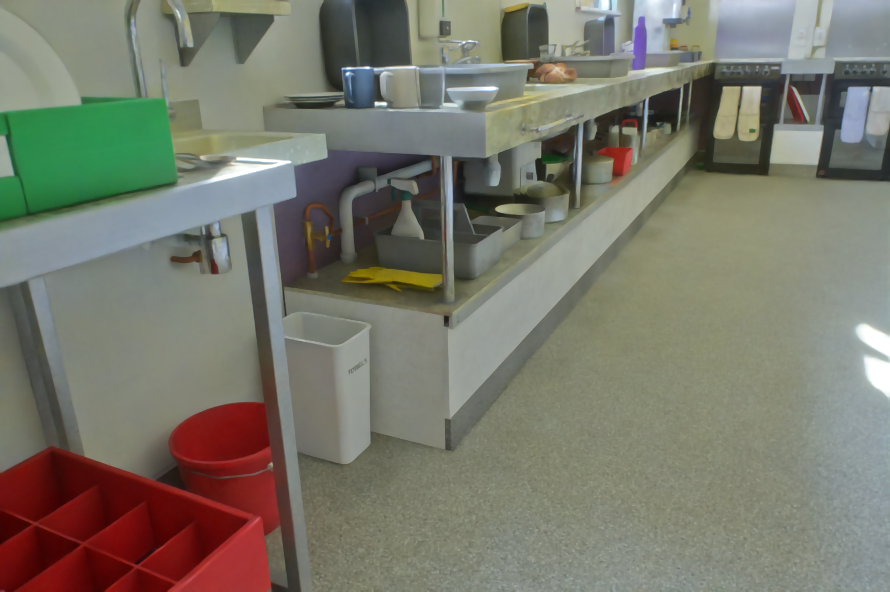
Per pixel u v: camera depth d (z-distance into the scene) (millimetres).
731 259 3511
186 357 1673
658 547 1513
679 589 1395
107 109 735
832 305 2873
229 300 1783
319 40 1977
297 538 1132
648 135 4488
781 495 1677
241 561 1031
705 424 1997
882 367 2320
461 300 1823
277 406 1043
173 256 1586
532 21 3346
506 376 2234
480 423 2028
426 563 1480
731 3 5913
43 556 1138
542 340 2557
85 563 1074
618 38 5248
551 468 1804
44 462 1247
